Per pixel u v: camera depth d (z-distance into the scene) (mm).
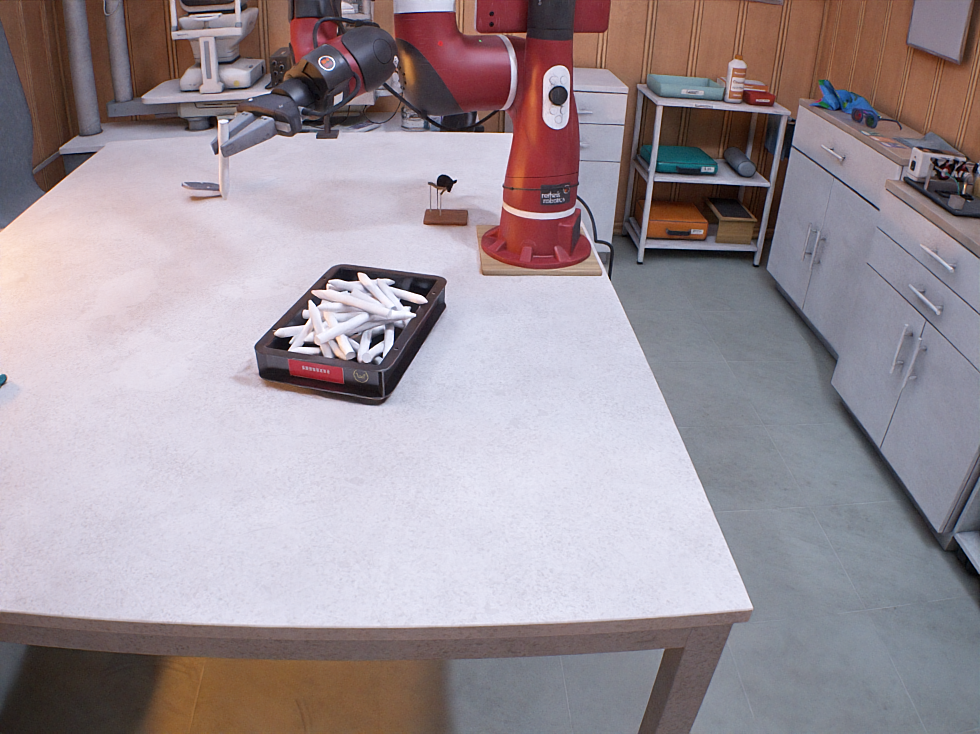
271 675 1577
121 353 1100
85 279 1314
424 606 729
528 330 1200
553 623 718
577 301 1291
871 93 2931
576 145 1339
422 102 1264
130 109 2940
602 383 1079
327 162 1914
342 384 1022
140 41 3112
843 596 1811
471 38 1258
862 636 1698
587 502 866
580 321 1231
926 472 1955
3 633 709
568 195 1353
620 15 3219
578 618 722
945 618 1731
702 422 2446
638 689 1586
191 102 2854
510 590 751
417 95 1256
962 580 1841
